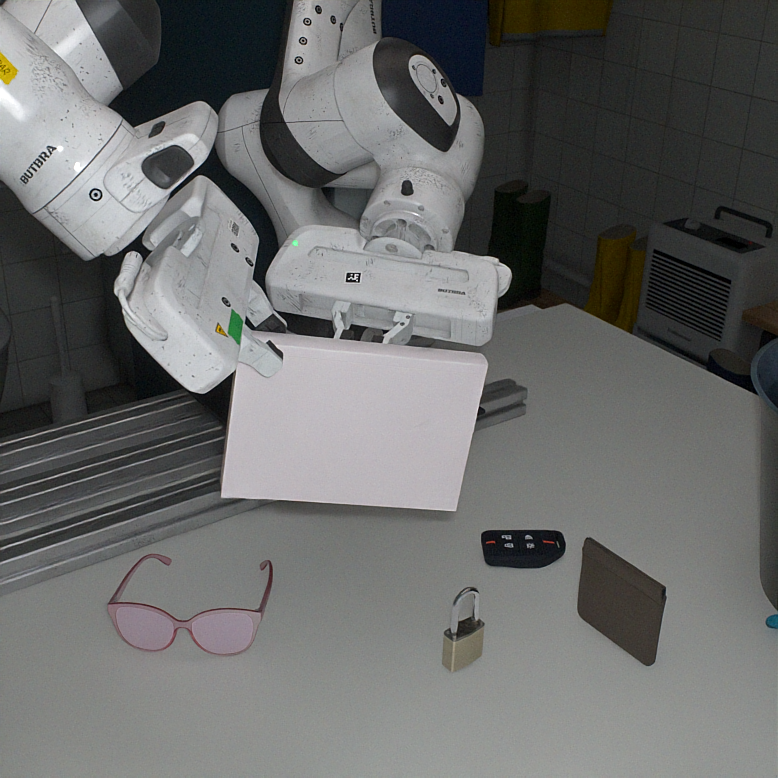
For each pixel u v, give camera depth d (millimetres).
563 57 3594
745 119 3043
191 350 670
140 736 919
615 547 1177
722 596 1105
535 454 1350
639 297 3255
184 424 1379
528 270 3694
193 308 680
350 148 970
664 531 1206
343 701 961
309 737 922
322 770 890
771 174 3014
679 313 2991
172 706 951
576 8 3187
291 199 1215
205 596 1088
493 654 1020
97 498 1224
